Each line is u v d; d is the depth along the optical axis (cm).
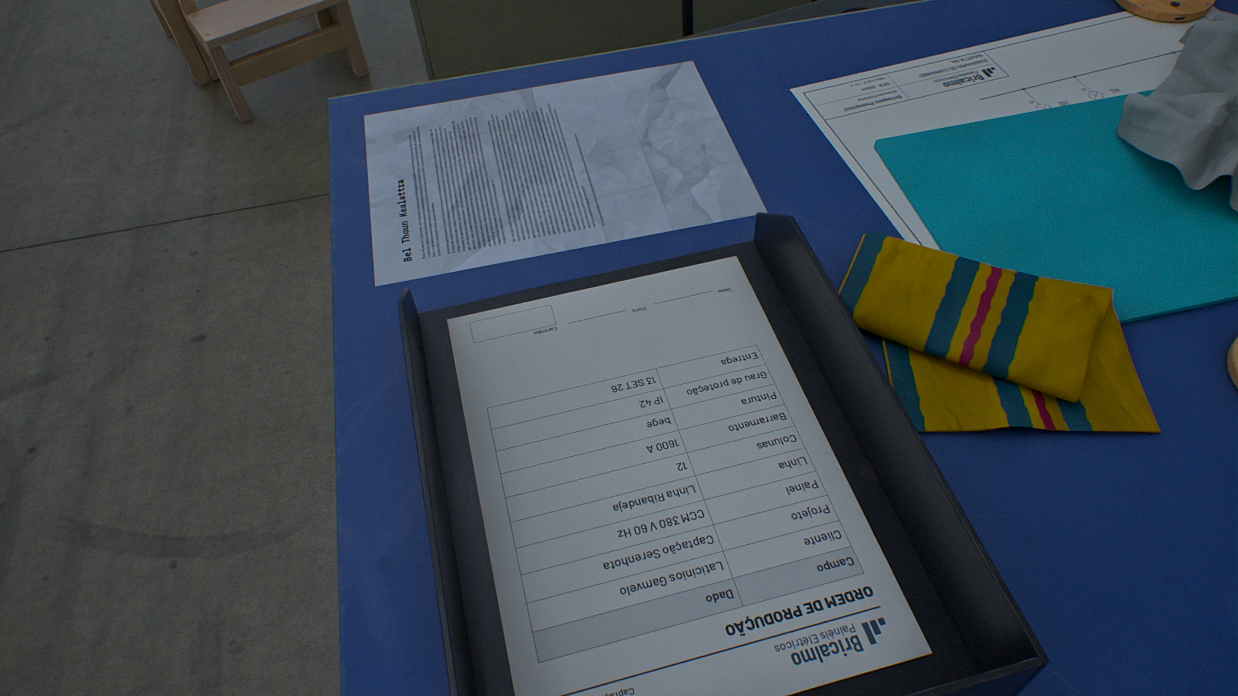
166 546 133.0
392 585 48.7
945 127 71.4
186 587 128.6
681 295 60.8
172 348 158.0
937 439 53.2
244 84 195.1
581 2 163.2
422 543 50.3
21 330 162.3
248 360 155.5
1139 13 80.8
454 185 70.0
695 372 56.5
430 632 46.9
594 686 44.2
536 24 164.5
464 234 66.4
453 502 51.4
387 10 228.6
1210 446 52.2
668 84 77.4
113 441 145.7
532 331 59.3
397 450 54.3
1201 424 53.1
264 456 142.5
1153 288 59.6
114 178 189.4
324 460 141.6
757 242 63.4
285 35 223.0
